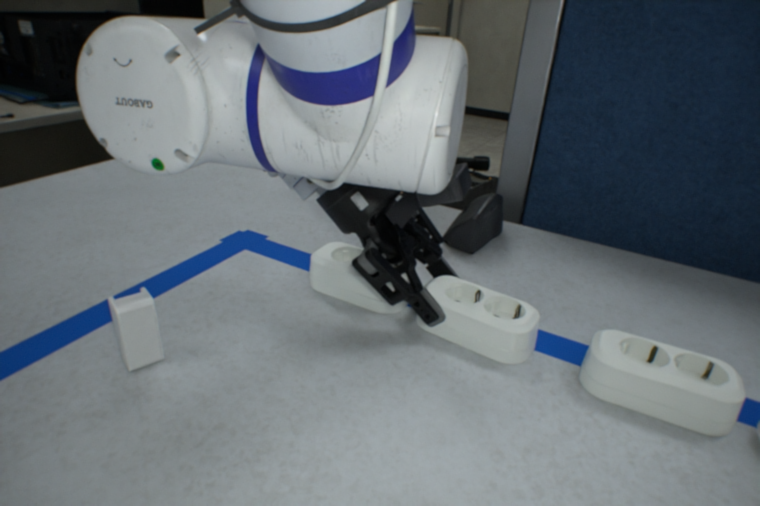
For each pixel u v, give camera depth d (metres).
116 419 0.384
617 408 0.421
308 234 0.693
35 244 0.628
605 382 0.422
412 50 0.277
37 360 0.439
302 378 0.435
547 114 0.760
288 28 0.226
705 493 0.351
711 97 0.647
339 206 0.468
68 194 0.779
